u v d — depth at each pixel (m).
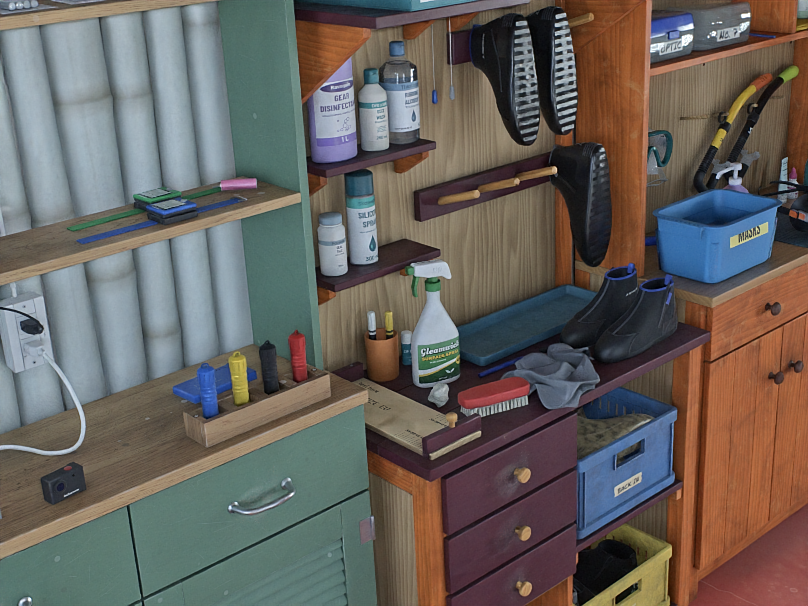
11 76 1.865
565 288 2.847
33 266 1.706
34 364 1.948
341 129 2.171
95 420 1.995
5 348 1.932
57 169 1.939
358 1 1.988
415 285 2.324
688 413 2.658
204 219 1.887
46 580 1.715
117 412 2.021
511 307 2.727
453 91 2.408
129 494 1.769
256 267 2.189
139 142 2.031
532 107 2.402
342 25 1.924
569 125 2.486
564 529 2.414
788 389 3.004
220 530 1.917
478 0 1.997
